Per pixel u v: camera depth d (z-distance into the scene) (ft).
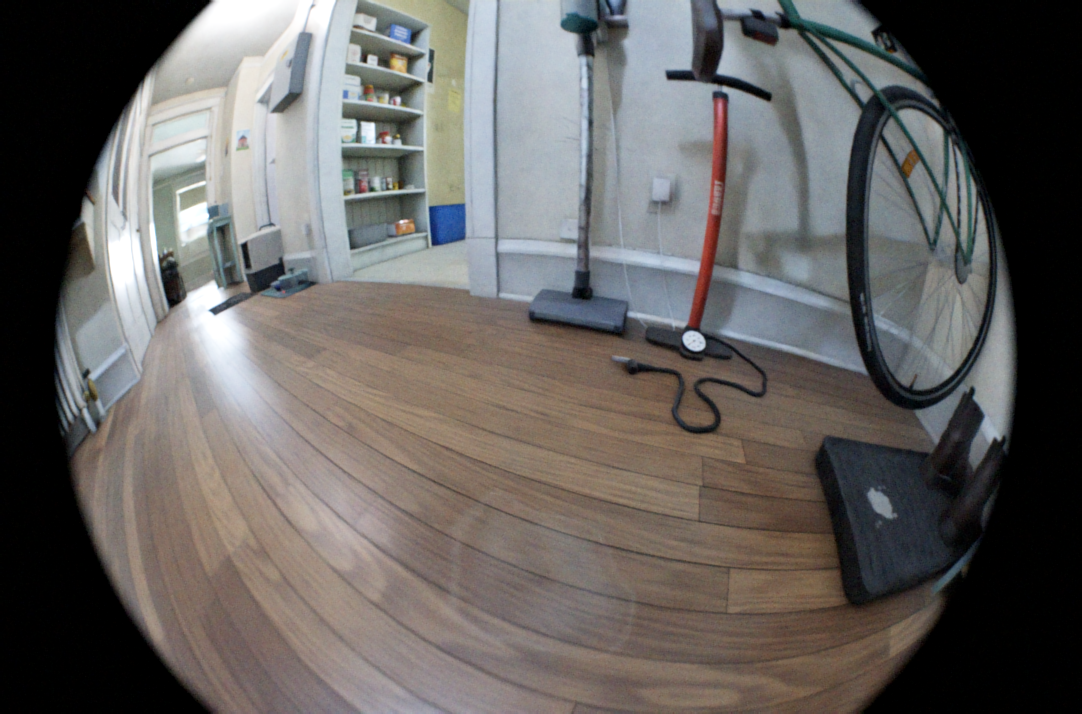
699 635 0.533
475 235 2.873
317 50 2.023
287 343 2.252
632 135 1.924
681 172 1.929
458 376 1.813
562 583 0.763
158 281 4.036
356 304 3.142
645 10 1.152
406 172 6.054
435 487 1.092
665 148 1.878
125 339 1.128
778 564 0.665
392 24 3.076
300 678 0.287
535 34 1.617
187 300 6.463
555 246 2.661
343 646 0.463
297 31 1.770
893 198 0.926
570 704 0.400
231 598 0.402
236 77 2.678
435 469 1.175
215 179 5.013
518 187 2.527
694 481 1.091
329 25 1.726
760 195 1.720
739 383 1.727
